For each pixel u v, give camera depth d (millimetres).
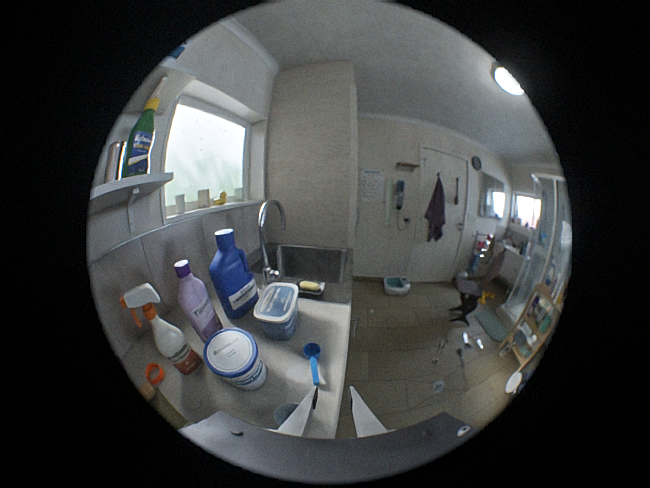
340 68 615
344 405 585
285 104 773
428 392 533
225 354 172
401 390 633
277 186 970
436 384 573
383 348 1071
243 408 123
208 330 243
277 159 912
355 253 2100
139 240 192
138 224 188
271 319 293
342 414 513
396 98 1019
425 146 1486
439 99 764
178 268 202
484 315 1054
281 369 245
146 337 129
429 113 1102
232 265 355
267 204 533
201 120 420
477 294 956
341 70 622
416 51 287
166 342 114
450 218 1709
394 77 687
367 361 958
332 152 849
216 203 625
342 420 463
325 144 839
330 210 962
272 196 997
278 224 1051
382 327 1324
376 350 1060
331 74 646
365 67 635
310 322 403
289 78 686
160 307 249
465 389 375
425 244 1890
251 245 879
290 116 803
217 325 285
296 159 896
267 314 307
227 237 347
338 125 786
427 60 332
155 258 261
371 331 1287
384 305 1655
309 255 1041
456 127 1136
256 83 545
